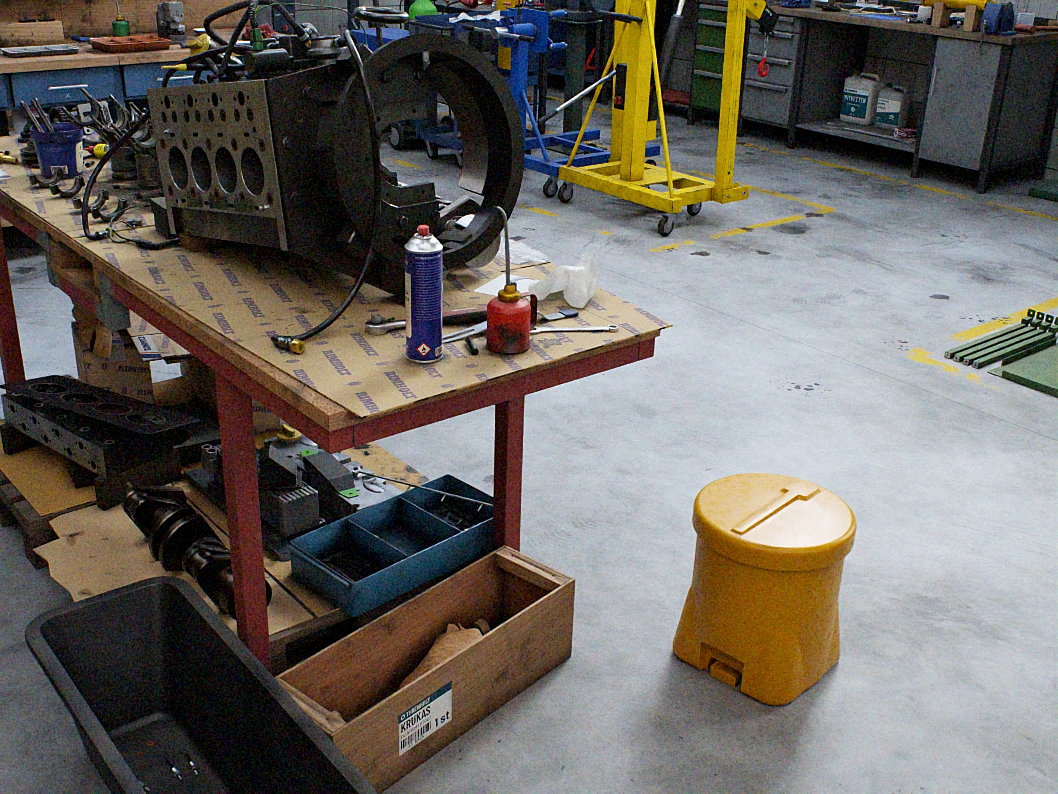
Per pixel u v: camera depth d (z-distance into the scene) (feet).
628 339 7.325
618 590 9.835
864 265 18.374
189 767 7.746
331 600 8.680
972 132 22.620
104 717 7.959
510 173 7.739
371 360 6.707
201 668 7.738
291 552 8.911
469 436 12.429
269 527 9.649
